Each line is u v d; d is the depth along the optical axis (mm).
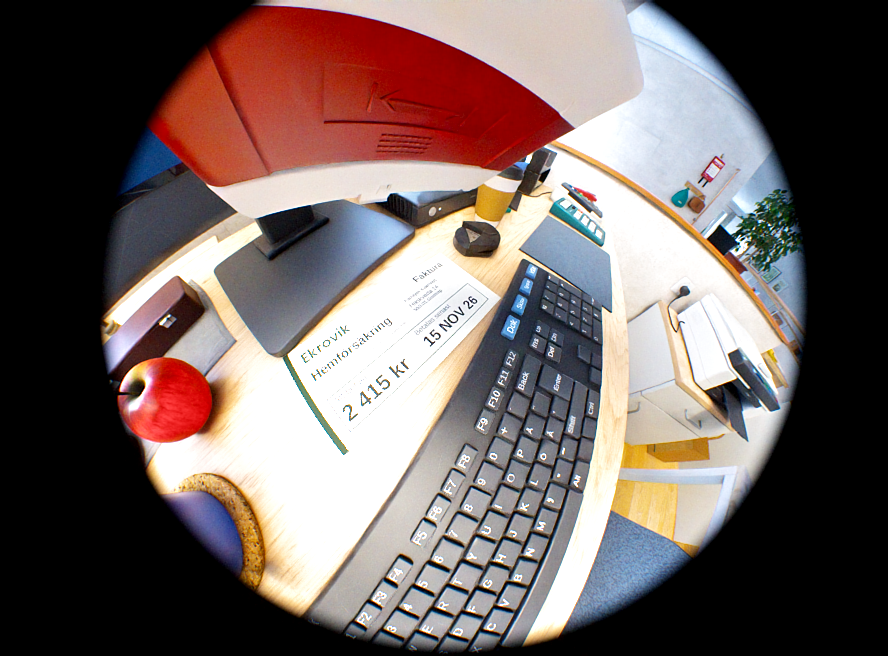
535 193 511
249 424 88
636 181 1662
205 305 126
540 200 477
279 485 72
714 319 348
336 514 72
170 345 86
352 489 86
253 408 96
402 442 113
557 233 354
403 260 224
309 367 128
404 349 157
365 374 137
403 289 196
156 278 116
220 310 130
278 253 177
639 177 1611
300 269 171
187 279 134
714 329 337
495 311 202
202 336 108
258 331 122
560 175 599
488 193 253
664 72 725
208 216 51
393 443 112
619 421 142
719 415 277
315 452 94
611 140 1559
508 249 280
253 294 140
